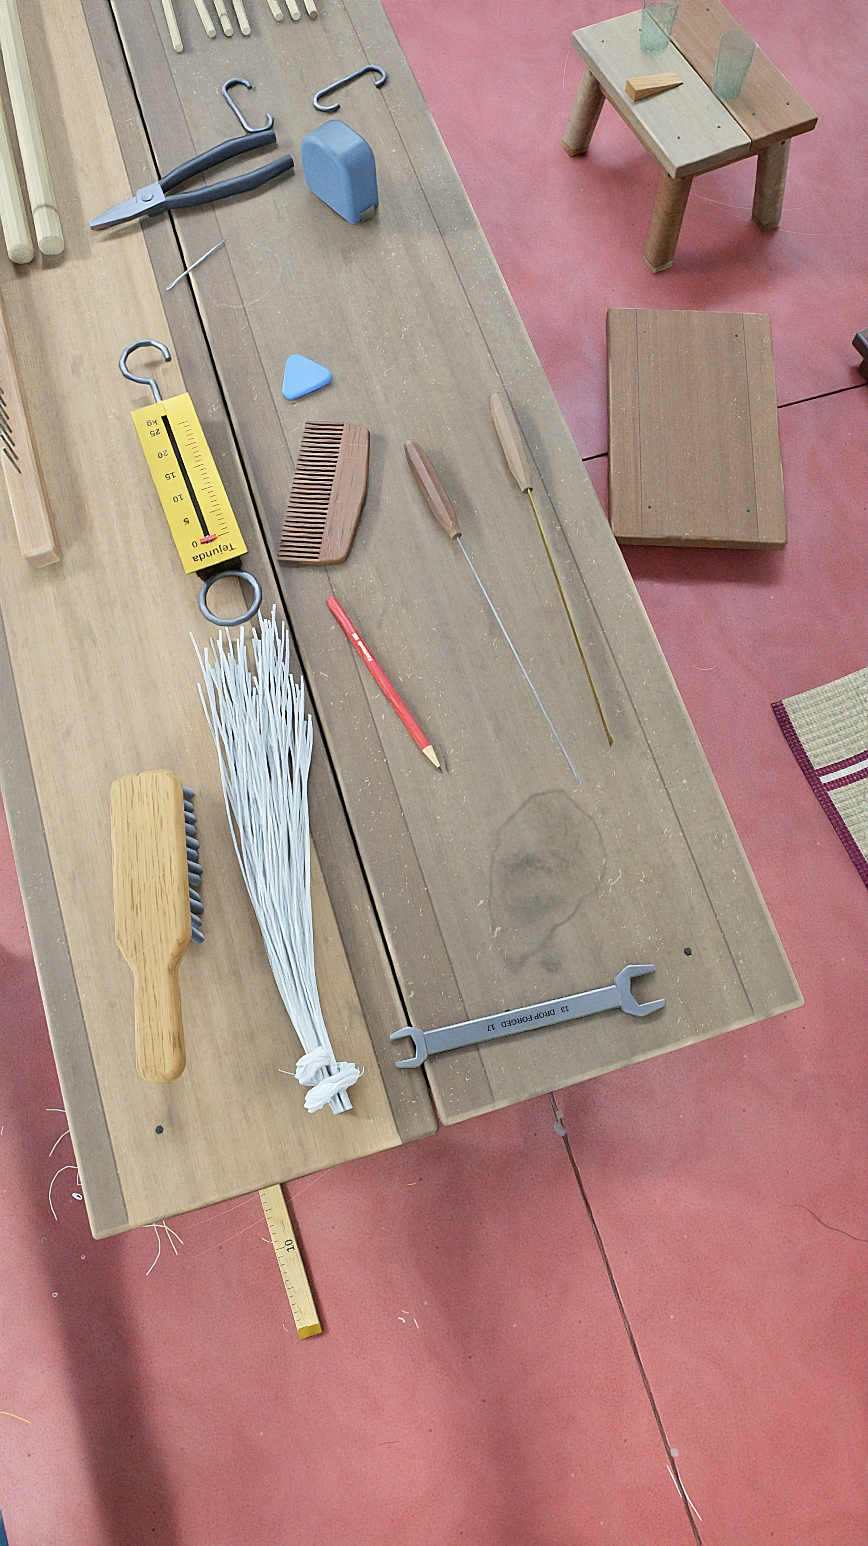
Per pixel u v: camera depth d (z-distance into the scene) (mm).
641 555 1557
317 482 745
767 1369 1228
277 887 648
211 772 688
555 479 749
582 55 1600
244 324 796
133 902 616
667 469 1526
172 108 868
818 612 1525
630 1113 1322
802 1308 1248
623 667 705
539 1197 1294
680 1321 1247
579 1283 1263
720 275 1713
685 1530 1178
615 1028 635
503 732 693
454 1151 1312
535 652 709
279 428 767
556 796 679
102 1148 619
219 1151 617
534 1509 1188
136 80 880
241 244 820
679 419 1552
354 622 718
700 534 1493
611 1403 1221
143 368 786
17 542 743
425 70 1868
